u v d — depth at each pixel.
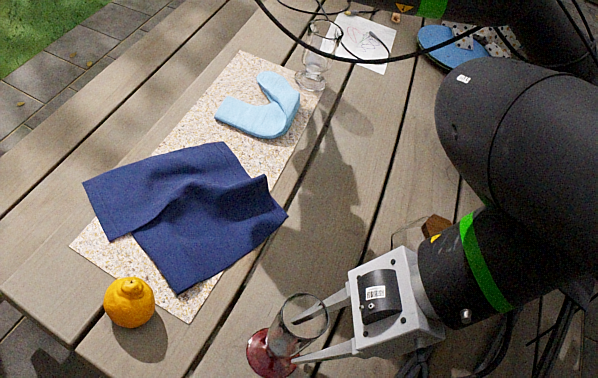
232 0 1.826
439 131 0.312
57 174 1.182
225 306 0.603
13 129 1.941
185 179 0.773
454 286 0.322
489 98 0.248
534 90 0.211
